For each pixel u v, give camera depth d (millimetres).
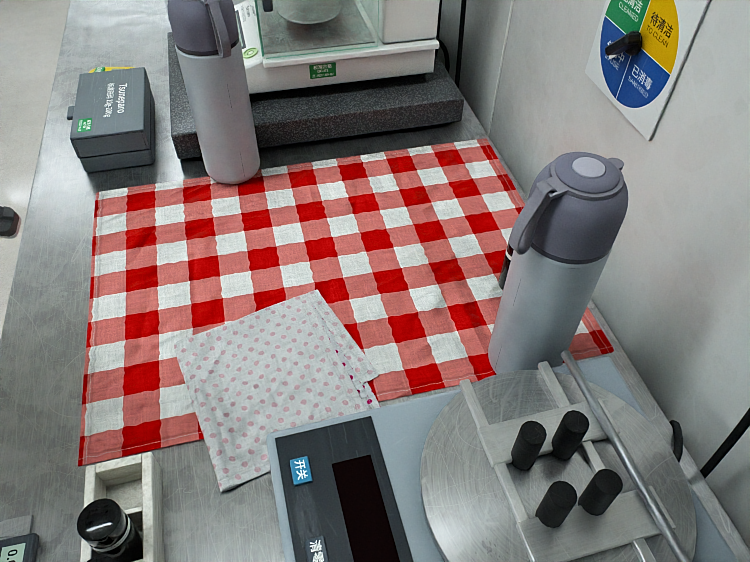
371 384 574
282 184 773
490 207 748
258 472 514
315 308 631
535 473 430
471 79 973
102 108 786
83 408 554
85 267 674
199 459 524
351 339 606
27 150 2214
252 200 750
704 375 550
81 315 628
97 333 611
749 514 524
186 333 612
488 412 462
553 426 446
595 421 449
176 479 512
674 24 505
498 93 880
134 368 583
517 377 484
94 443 532
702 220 518
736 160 471
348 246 698
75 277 664
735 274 492
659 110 542
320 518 421
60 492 503
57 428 542
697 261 533
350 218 730
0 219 392
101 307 633
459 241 706
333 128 818
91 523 412
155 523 461
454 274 672
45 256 684
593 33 626
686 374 574
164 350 598
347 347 599
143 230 712
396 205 748
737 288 492
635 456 439
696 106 502
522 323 499
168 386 570
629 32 555
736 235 484
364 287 656
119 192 759
